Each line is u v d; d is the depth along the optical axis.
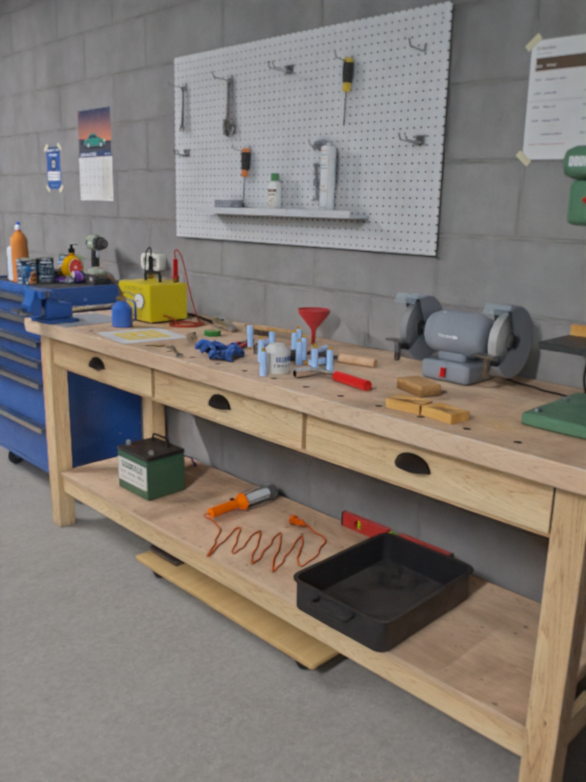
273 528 2.517
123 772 1.736
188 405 2.260
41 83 3.702
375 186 2.282
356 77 2.265
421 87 2.107
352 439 1.791
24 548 2.851
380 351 2.361
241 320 2.882
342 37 2.278
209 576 2.524
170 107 2.985
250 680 2.092
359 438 1.774
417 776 1.746
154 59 3.009
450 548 2.332
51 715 1.924
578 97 1.817
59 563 2.740
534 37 1.871
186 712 1.951
